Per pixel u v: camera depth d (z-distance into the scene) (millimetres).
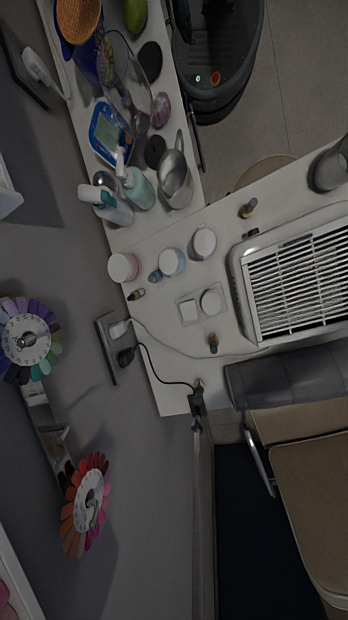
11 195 234
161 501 536
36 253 322
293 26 876
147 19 412
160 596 437
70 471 285
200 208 460
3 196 229
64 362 327
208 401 564
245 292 407
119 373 442
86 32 337
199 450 432
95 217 535
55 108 467
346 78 863
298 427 796
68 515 252
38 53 451
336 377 391
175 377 579
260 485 1104
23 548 217
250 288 393
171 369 577
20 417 244
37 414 257
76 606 258
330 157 329
